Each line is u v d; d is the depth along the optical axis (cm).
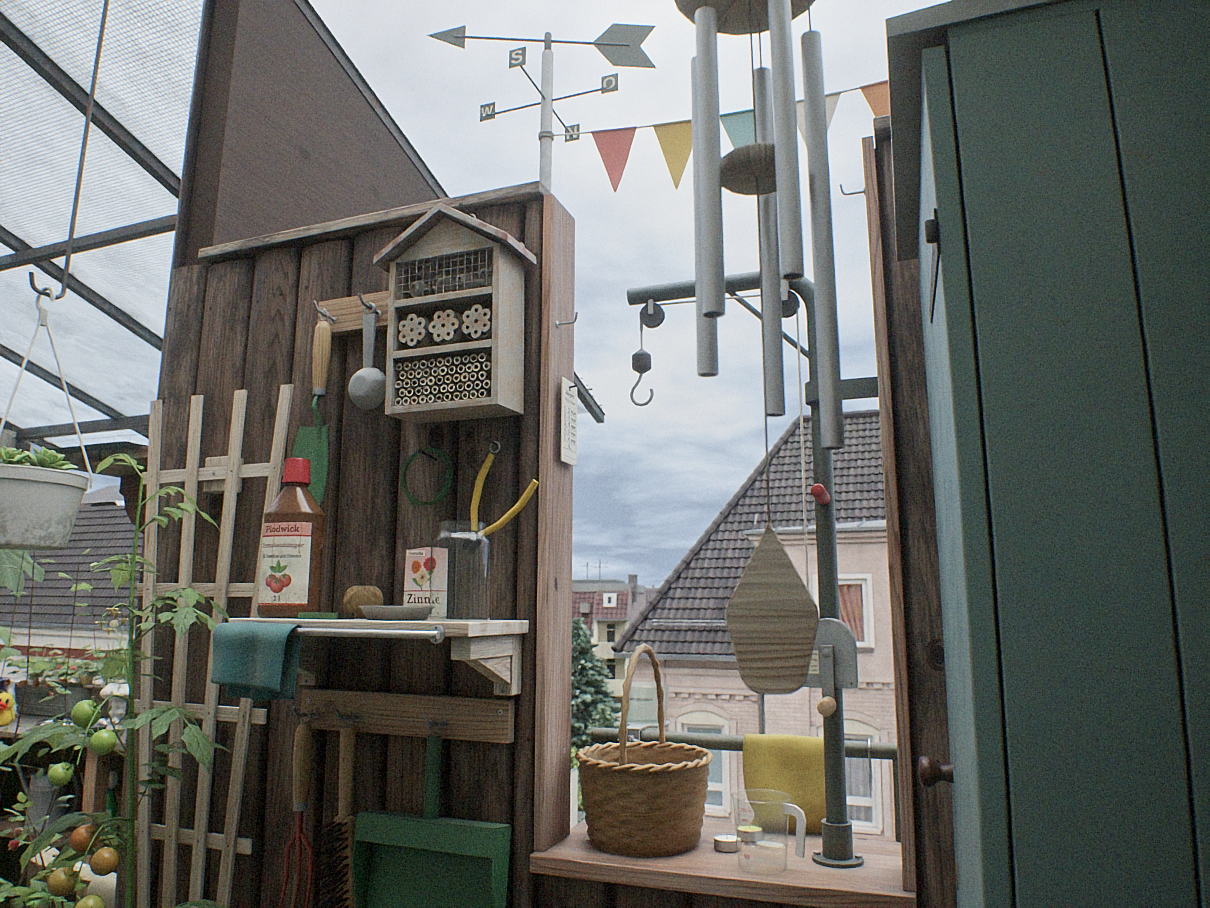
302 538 117.6
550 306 125.0
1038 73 59.1
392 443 132.2
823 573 112.8
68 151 238.5
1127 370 53.9
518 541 121.0
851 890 95.9
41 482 115.3
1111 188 56.1
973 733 54.5
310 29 187.3
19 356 361.5
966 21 61.4
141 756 133.5
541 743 114.0
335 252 142.4
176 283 155.2
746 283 123.8
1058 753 51.7
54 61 207.4
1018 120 59.1
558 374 126.3
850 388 115.8
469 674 119.9
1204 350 52.5
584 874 107.3
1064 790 51.3
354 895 116.8
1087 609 52.5
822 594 112.5
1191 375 52.5
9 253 289.6
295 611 115.7
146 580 139.3
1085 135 57.2
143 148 233.7
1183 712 50.2
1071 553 53.4
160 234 272.1
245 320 148.4
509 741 114.0
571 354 131.8
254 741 131.8
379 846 117.1
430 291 127.0
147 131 228.6
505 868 109.2
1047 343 56.0
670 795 109.7
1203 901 47.6
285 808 127.1
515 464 124.2
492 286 118.7
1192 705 49.5
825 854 106.7
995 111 59.8
